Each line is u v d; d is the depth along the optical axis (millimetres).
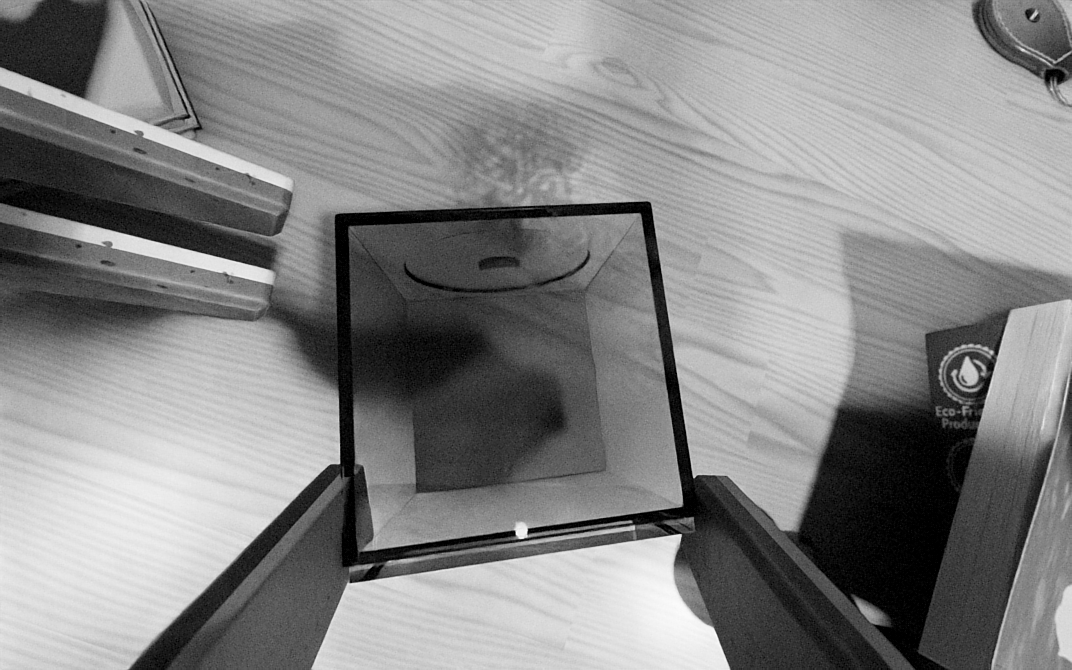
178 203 97
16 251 72
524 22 207
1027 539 131
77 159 82
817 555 152
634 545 170
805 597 66
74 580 147
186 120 171
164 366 162
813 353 194
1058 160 231
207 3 189
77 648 143
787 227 204
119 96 157
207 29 187
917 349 201
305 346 169
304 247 176
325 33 193
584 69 206
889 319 202
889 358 198
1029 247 219
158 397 160
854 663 55
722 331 191
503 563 163
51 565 147
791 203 207
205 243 171
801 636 62
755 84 216
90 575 147
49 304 161
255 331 168
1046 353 151
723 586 86
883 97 225
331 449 163
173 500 154
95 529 150
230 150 179
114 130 81
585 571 166
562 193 193
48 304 161
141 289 83
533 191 191
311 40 192
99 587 147
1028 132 232
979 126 229
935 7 240
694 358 187
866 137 219
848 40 229
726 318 192
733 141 209
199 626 55
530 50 204
